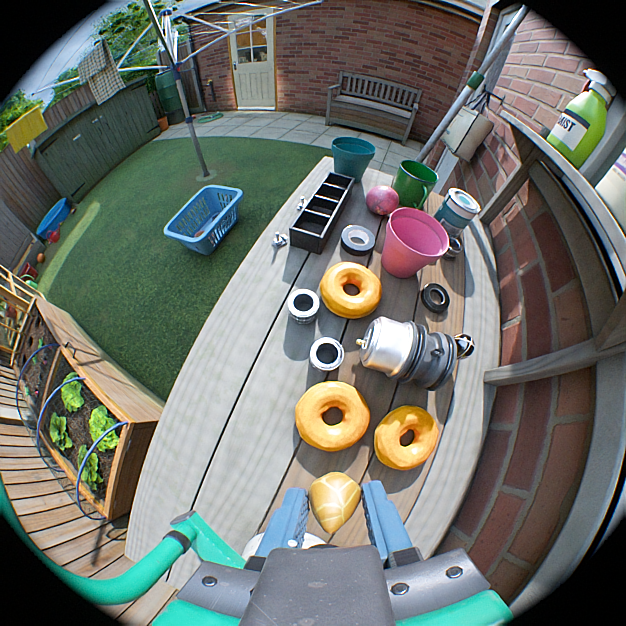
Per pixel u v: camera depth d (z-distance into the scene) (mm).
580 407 119
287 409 291
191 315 1214
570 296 193
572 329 178
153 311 1207
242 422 279
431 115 1989
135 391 840
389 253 347
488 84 588
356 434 250
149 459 233
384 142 2300
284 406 292
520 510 115
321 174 510
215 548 129
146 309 1208
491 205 433
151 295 1251
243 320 341
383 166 1987
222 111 2834
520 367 234
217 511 213
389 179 524
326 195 437
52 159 924
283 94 2383
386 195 391
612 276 109
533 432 185
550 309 238
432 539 192
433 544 186
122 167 2060
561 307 211
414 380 293
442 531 198
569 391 150
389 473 255
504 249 420
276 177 1781
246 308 349
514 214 385
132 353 1084
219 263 1370
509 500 147
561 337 199
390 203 400
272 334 334
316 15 946
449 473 249
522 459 176
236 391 296
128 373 1013
